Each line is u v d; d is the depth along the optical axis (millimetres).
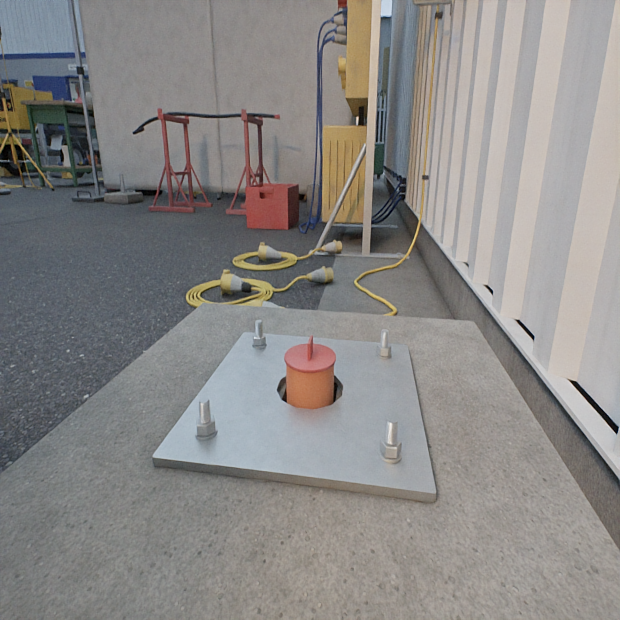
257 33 3655
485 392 494
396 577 275
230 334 644
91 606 256
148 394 481
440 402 472
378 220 2750
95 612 253
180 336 635
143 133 4064
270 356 555
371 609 256
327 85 3668
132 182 4219
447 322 703
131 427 422
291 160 3896
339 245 1871
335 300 1287
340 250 1883
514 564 286
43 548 293
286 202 2492
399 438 396
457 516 322
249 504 330
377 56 1647
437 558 289
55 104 4974
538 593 267
